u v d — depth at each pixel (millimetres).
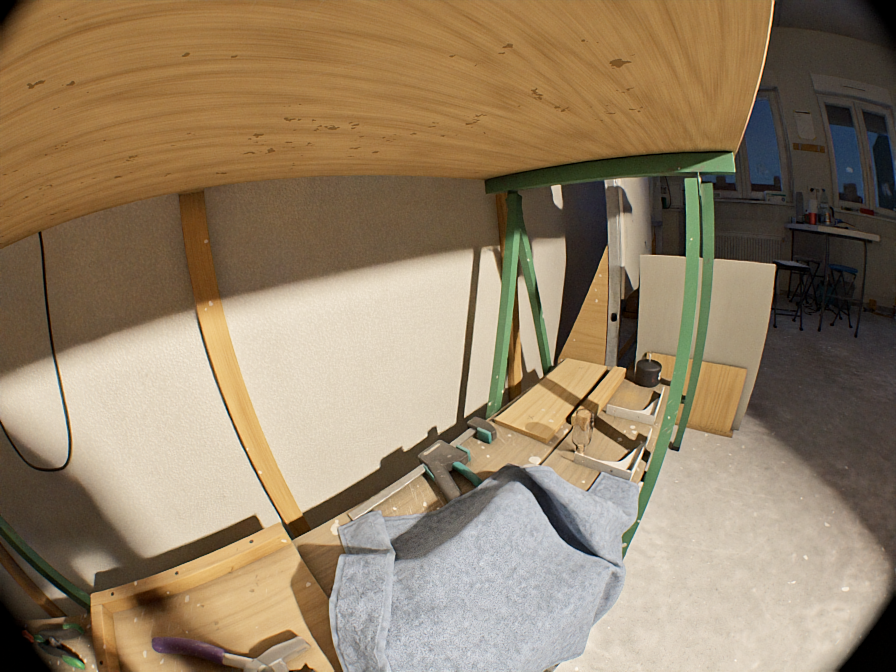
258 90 169
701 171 409
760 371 1000
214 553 308
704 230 469
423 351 788
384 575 280
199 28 81
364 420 686
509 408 734
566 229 1274
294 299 548
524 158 548
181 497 396
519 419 684
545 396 763
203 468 434
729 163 363
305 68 160
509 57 181
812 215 1135
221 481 459
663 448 459
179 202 356
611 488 444
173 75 107
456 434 920
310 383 587
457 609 248
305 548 388
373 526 425
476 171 658
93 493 261
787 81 1181
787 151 1559
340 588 257
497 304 979
